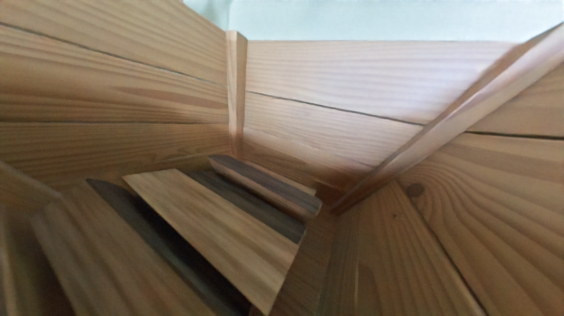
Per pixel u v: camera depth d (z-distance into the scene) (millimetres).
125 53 184
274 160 432
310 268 237
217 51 267
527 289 63
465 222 103
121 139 234
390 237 160
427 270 104
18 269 120
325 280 220
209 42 249
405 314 98
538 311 58
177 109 274
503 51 145
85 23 151
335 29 225
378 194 261
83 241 134
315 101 271
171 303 101
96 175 237
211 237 131
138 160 274
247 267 112
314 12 227
